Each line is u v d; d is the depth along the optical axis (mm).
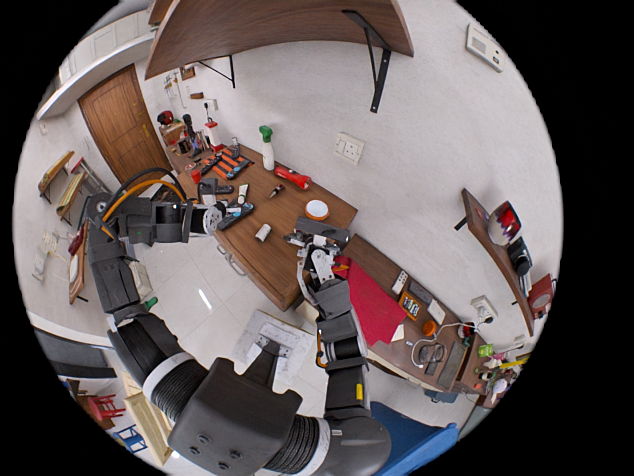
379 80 248
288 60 357
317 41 252
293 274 461
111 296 95
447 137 212
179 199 1799
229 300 1189
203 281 1268
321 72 335
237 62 468
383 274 569
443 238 363
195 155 1009
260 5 62
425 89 180
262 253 500
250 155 841
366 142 412
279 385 781
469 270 297
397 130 315
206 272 1322
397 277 556
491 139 102
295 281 448
